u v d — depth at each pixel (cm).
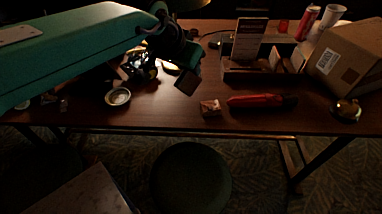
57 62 17.9
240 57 79.8
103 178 64.9
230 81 78.7
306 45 94.5
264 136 135.9
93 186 63.2
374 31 65.3
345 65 64.9
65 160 83.8
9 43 15.7
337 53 66.2
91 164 152.4
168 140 165.4
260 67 77.1
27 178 78.7
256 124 64.5
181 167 80.1
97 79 79.2
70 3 229.9
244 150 157.1
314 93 73.1
